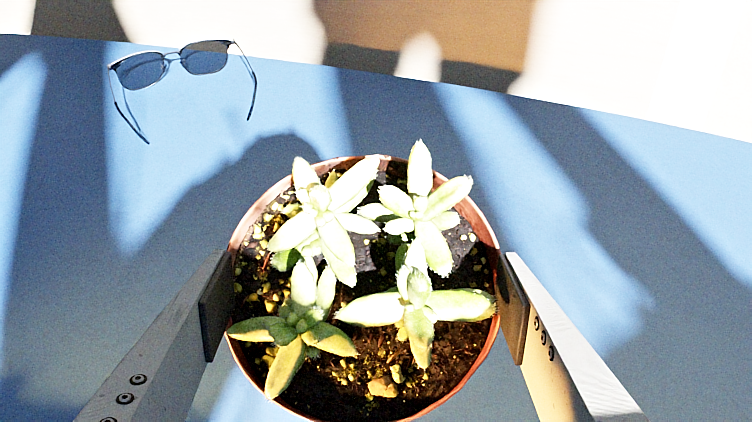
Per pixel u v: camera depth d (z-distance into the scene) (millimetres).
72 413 324
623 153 565
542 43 725
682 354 373
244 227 194
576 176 531
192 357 140
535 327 140
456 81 793
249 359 181
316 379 177
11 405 323
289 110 605
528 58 743
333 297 178
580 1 678
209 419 329
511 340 158
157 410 114
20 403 325
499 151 558
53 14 905
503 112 617
